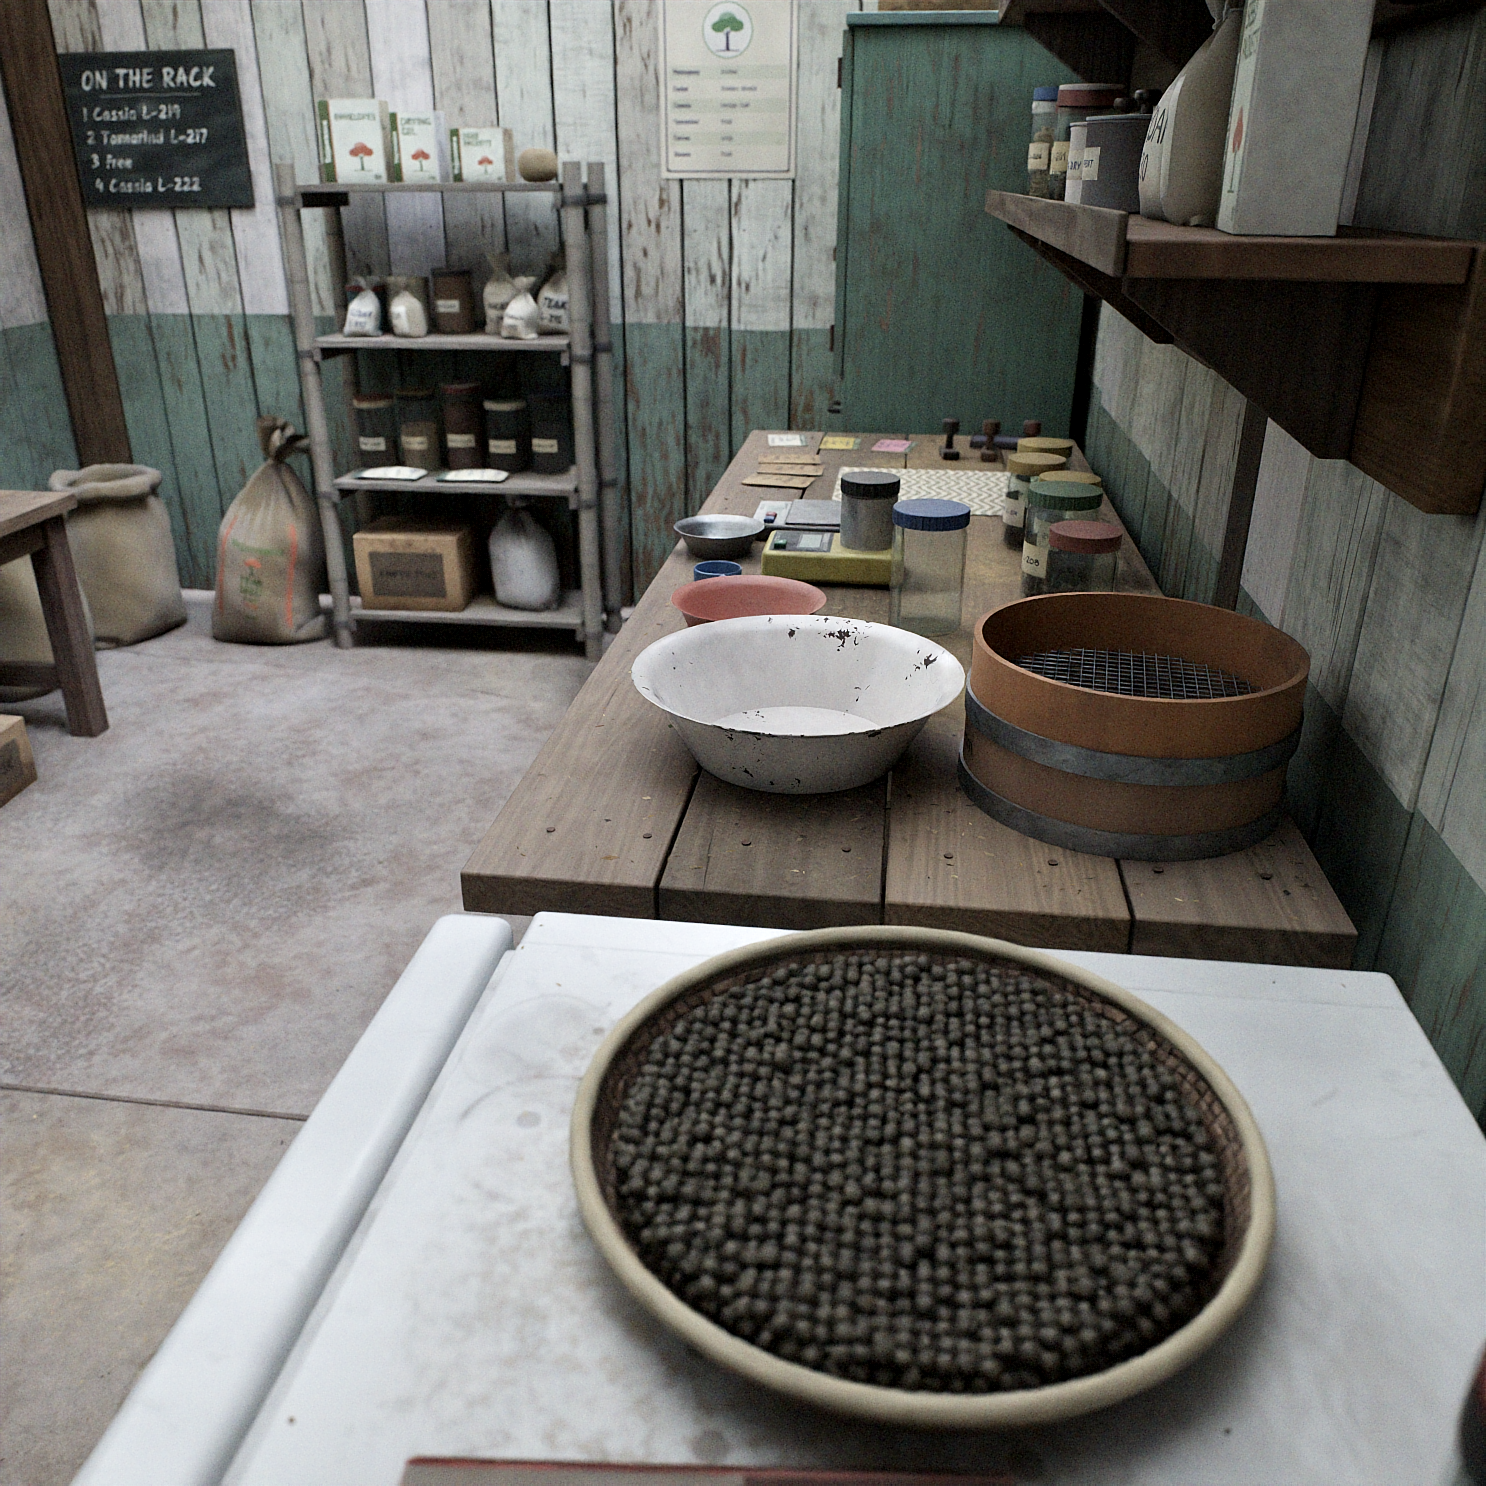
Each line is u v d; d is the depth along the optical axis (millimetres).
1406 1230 546
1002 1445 453
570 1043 666
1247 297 858
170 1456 452
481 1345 492
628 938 758
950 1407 423
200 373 3752
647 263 3439
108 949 2247
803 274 3397
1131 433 1972
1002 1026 624
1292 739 907
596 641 3559
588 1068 586
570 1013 690
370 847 2594
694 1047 605
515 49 3261
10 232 3533
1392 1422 460
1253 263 720
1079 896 860
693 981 654
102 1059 1966
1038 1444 453
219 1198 1699
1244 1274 473
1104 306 2308
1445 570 802
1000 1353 449
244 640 3713
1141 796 887
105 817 2712
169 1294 1550
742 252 3395
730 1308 473
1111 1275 483
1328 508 1032
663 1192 518
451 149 3183
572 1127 549
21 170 3560
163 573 3704
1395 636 878
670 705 1067
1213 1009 693
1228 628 1034
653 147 3315
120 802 2777
